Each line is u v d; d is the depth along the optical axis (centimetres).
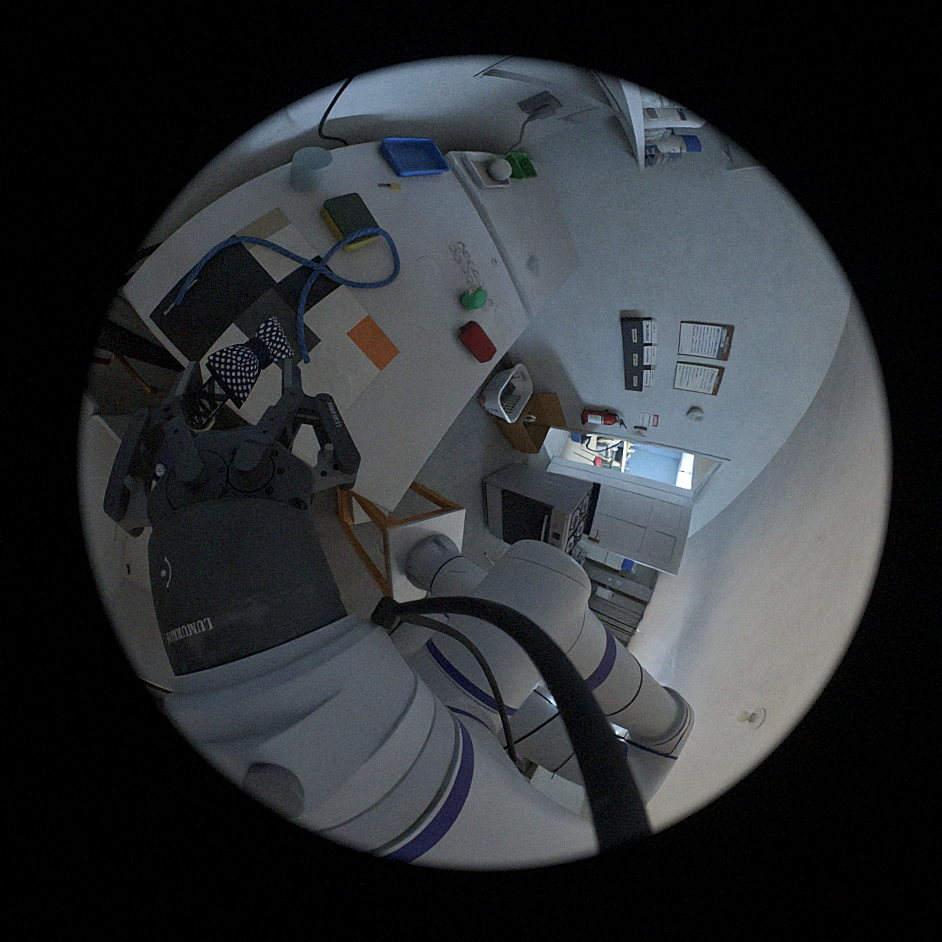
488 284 44.9
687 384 104.7
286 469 7.7
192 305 8.7
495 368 185.5
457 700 9.4
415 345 36.5
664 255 57.3
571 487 179.4
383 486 38.5
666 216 41.1
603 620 369.3
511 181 37.5
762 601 56.2
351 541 87.7
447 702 9.2
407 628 42.6
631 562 410.2
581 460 459.0
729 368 76.8
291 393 9.6
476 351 43.1
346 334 27.0
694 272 54.2
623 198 44.7
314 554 6.1
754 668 33.1
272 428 7.6
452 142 26.2
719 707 36.3
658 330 91.9
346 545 118.1
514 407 190.3
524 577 16.4
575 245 77.7
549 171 46.9
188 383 5.2
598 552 450.6
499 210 39.1
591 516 193.9
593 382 154.8
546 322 131.7
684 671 97.6
